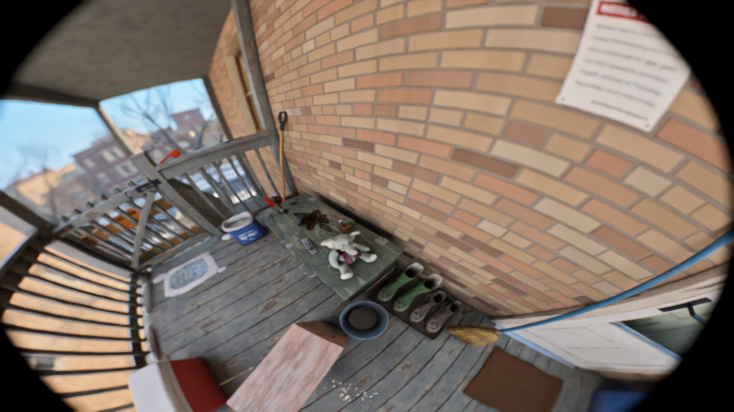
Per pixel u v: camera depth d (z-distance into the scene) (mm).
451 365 539
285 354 385
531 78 172
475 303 812
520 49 139
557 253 337
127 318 482
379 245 863
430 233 755
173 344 530
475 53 202
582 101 129
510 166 341
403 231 904
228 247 1330
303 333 463
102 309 351
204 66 1318
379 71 390
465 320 774
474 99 293
